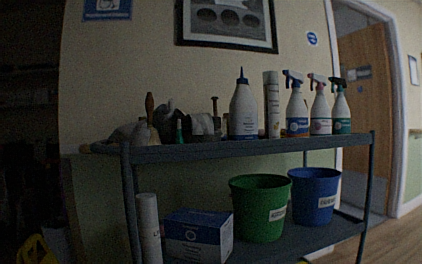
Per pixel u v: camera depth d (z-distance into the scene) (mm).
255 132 676
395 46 1728
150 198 606
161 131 727
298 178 867
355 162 2329
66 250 1006
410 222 1657
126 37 1008
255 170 1254
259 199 743
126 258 1057
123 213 1047
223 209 1207
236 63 1188
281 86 1281
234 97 665
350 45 2245
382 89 1919
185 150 549
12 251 1347
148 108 588
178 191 1128
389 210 1902
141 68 1041
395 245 1365
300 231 838
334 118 824
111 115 1011
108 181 1020
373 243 1480
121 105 1023
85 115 972
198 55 1123
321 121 773
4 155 1416
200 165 1156
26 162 1673
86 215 990
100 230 1013
